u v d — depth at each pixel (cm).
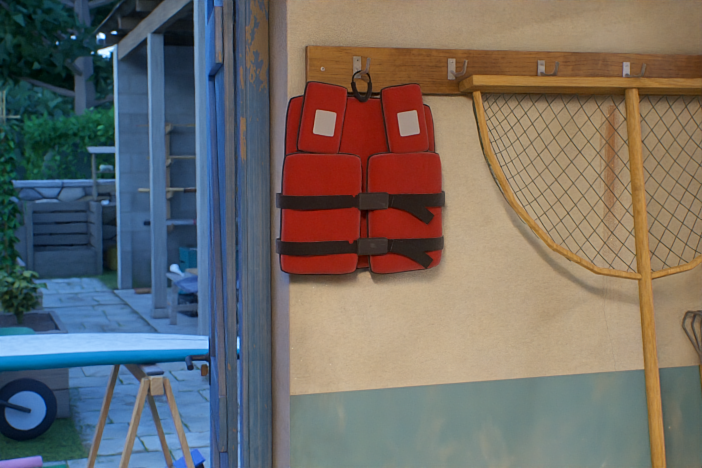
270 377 246.8
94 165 1477.5
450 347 245.5
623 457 261.1
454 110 241.9
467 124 243.0
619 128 254.7
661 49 256.6
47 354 427.0
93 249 1451.5
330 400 237.7
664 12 256.2
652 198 258.7
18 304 702.9
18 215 1455.9
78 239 1481.6
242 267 243.1
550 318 252.7
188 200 1287.3
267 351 246.2
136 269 1274.5
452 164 242.6
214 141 285.5
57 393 685.9
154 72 1051.0
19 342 445.3
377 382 240.8
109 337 461.0
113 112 1642.6
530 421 252.9
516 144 247.0
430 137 235.4
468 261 245.4
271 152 242.7
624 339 259.0
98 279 1363.4
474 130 243.6
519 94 245.0
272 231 243.7
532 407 252.8
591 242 254.6
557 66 238.8
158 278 1065.8
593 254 255.0
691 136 255.2
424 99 239.5
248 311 244.3
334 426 238.4
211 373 295.7
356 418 239.8
